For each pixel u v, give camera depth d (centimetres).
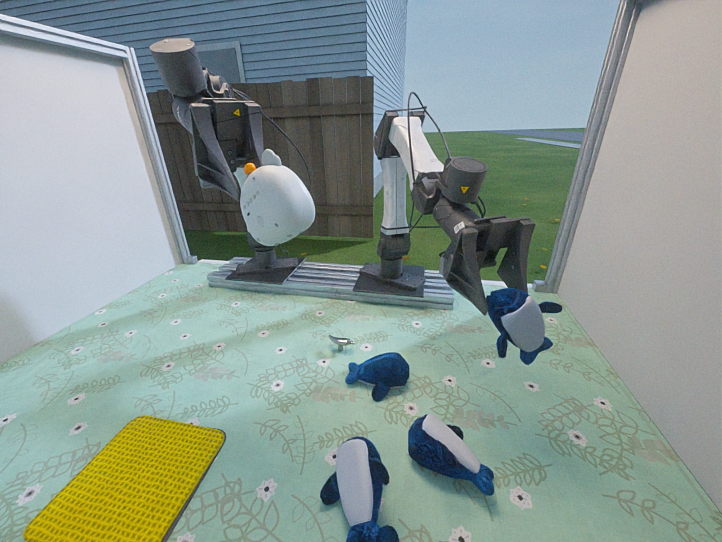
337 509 40.1
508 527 37.7
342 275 95.7
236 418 53.4
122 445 48.9
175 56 39.8
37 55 70.9
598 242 69.3
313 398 56.8
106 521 39.3
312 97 328.2
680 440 44.7
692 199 45.7
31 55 69.8
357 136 334.5
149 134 97.8
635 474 42.8
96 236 86.7
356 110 320.1
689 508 38.8
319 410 54.4
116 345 73.1
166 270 111.6
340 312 83.1
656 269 51.7
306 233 399.5
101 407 56.5
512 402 54.5
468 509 39.6
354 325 77.4
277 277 93.7
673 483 41.6
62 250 78.7
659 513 38.5
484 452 46.4
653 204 53.4
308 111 331.6
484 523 38.2
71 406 56.9
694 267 44.5
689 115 47.3
